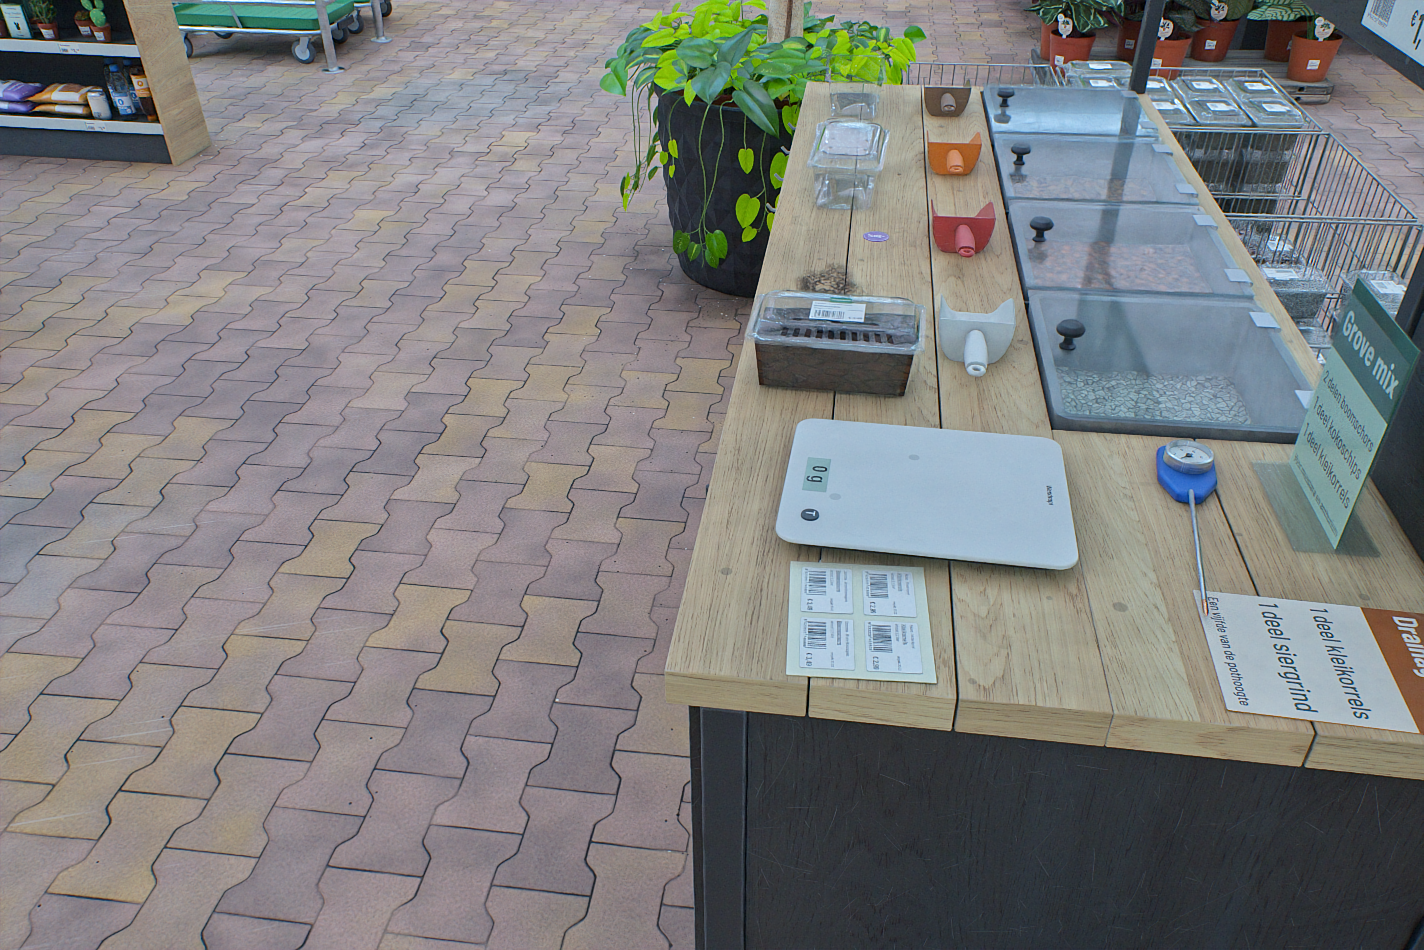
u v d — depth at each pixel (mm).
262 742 2047
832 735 953
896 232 1706
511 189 4411
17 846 1870
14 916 1763
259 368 3213
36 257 3863
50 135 4654
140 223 4119
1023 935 1071
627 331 3396
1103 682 915
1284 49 5492
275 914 1757
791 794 1003
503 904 1766
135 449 2863
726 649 948
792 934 1122
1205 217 1692
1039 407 1275
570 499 2670
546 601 2364
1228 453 1194
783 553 1056
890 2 7146
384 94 5498
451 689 2153
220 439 2900
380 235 4027
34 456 2838
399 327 3425
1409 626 968
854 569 1034
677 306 3538
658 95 3389
